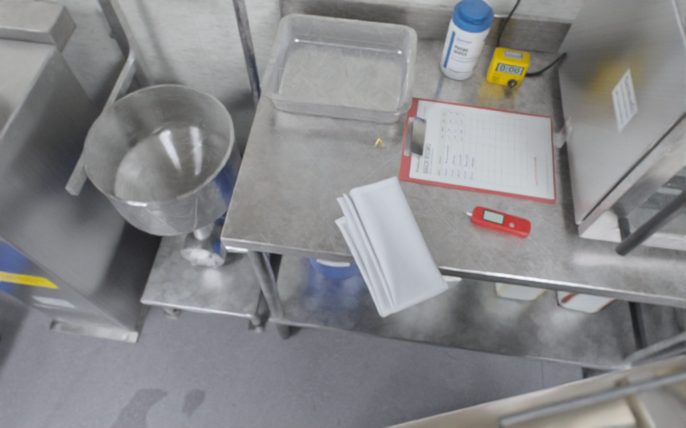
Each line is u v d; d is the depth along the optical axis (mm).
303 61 1159
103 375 1662
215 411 1613
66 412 1603
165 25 1307
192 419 1600
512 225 934
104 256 1464
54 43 1133
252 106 1553
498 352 1459
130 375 1663
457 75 1125
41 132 1122
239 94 1511
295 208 965
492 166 1017
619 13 857
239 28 1105
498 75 1111
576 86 1007
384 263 858
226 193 1185
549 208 975
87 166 1096
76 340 1718
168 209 1087
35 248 1151
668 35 698
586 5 1007
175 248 1657
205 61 1404
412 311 1513
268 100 1100
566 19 1116
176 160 1385
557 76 1151
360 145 1043
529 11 1120
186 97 1248
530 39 1163
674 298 889
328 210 964
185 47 1368
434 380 1672
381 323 1493
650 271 913
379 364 1695
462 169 1012
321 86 1121
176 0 1228
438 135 1054
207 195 1119
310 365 1690
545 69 1146
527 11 1121
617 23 860
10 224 1060
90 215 1363
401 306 846
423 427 764
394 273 856
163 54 1404
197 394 1637
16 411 1602
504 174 1008
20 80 1077
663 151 681
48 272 1217
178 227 1164
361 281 1558
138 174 1327
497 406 781
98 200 1394
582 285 897
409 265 871
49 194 1177
